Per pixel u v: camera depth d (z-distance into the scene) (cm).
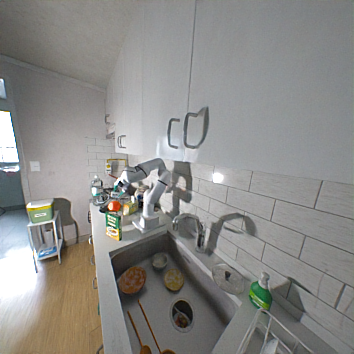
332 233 36.5
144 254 82.6
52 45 100.0
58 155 151.2
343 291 35.6
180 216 56.0
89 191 177.9
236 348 36.3
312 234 39.9
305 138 18.5
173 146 42.3
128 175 77.2
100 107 167.7
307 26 17.6
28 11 75.6
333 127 16.4
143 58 61.8
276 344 29.1
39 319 99.1
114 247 71.1
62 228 167.5
